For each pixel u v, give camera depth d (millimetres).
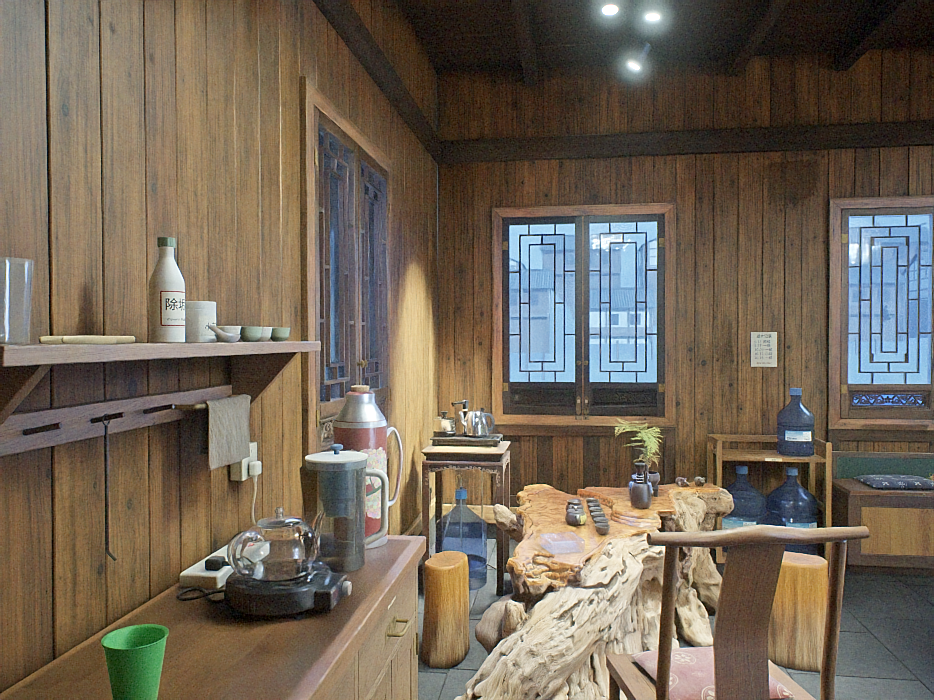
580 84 4652
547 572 2531
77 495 1294
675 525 3243
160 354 1189
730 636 1749
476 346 4768
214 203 1792
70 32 1279
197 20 1713
